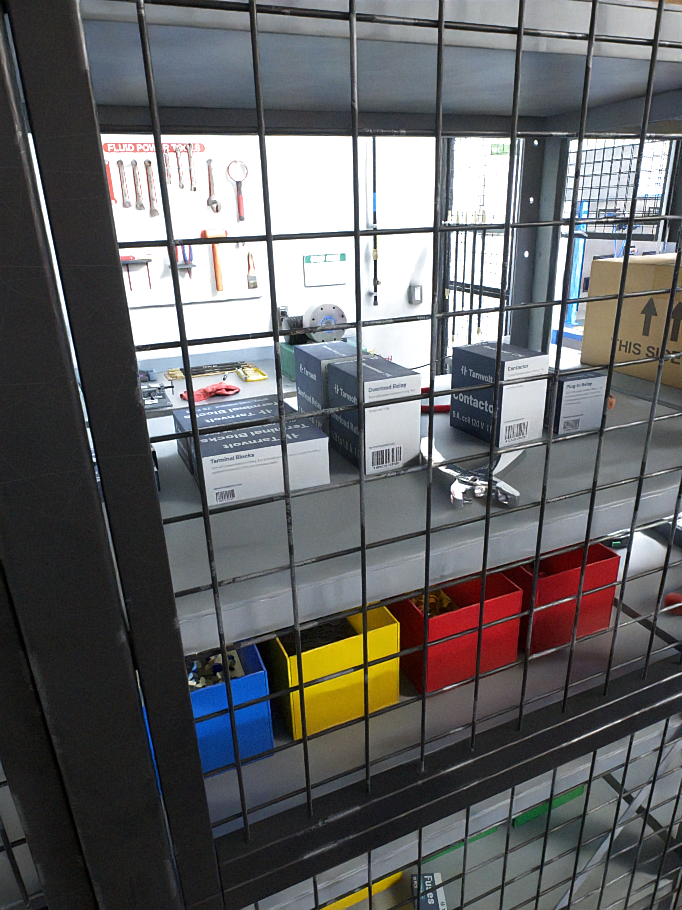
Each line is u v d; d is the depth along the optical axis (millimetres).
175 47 439
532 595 499
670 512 569
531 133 362
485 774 541
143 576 347
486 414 664
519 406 650
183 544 488
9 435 282
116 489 324
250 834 471
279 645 675
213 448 550
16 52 248
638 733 695
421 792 513
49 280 268
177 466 639
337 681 694
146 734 376
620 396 815
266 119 724
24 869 572
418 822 526
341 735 706
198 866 440
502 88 640
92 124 265
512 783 562
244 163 3208
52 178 266
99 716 351
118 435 315
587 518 526
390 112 778
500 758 542
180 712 388
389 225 3683
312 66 512
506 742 543
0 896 550
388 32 329
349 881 565
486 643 761
